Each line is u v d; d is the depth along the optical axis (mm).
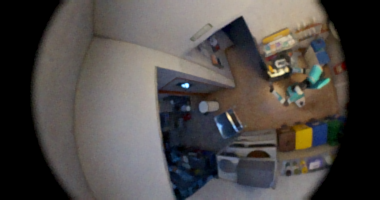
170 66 1115
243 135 2196
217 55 2323
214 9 587
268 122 1830
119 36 670
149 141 719
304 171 343
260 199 461
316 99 889
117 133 559
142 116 745
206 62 1708
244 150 1263
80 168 239
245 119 2329
